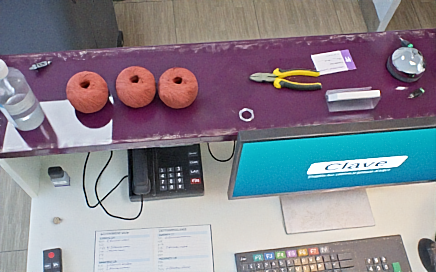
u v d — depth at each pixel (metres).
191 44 1.062
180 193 1.196
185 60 1.041
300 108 0.993
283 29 2.480
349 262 1.149
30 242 1.164
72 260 1.148
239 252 1.159
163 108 0.983
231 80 1.020
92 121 0.963
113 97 0.991
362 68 1.047
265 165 0.941
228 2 2.555
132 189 1.176
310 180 1.049
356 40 1.083
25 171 1.133
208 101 0.994
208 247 1.164
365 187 1.136
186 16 2.500
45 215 1.197
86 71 0.946
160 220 1.201
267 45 1.068
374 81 1.032
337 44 1.076
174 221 1.201
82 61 1.031
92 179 1.246
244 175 0.979
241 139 0.831
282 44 1.070
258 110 0.988
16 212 1.978
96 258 1.143
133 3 2.529
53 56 1.034
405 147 0.931
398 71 1.016
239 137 0.834
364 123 0.854
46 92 0.991
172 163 1.231
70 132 0.950
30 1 1.398
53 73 1.014
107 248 1.155
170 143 0.966
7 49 1.657
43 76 1.009
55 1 1.406
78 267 1.140
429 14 2.562
